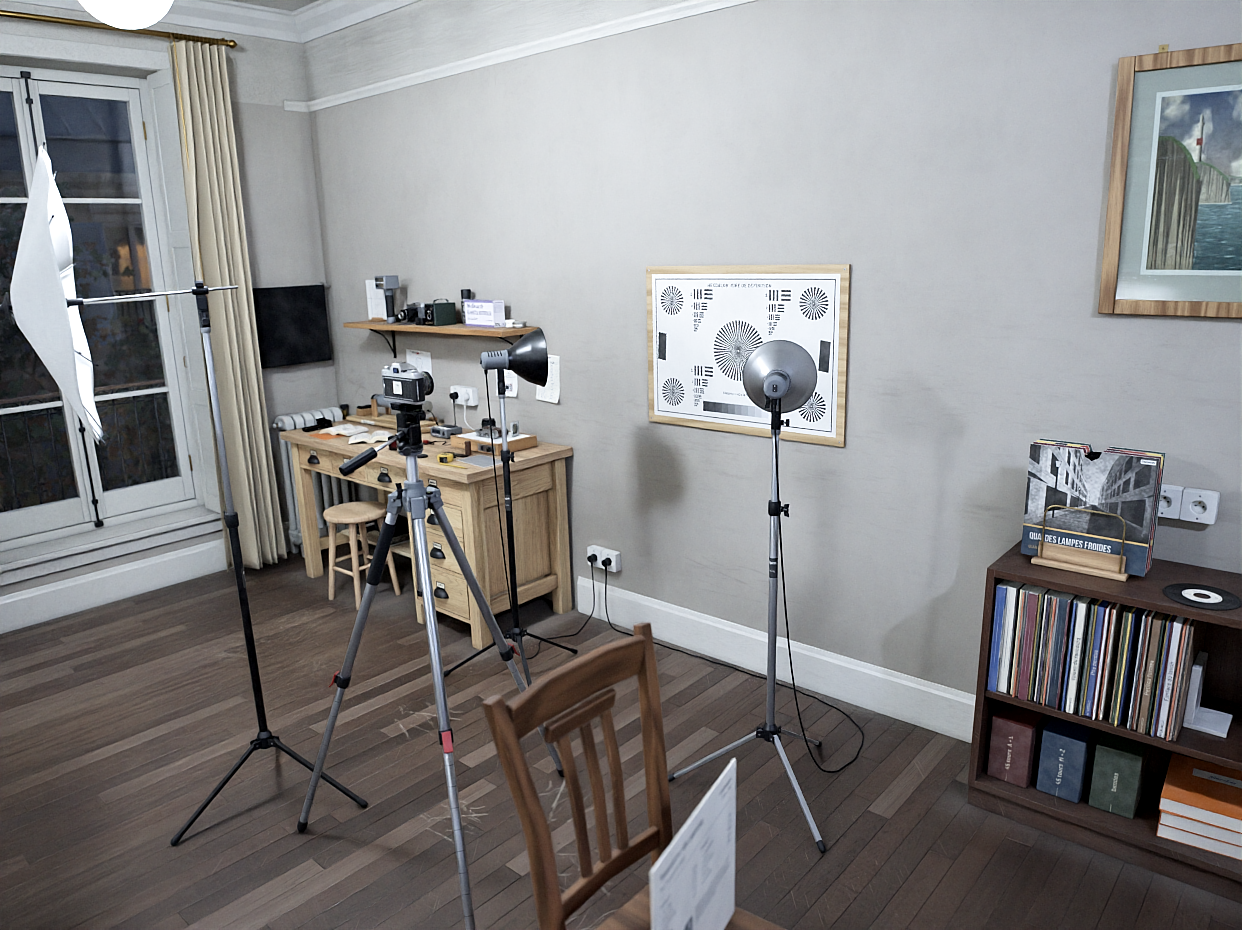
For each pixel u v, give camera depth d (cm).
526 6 350.6
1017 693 238.6
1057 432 249.6
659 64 314.2
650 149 324.6
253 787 271.4
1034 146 238.0
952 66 247.9
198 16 414.9
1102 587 218.9
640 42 317.6
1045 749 240.0
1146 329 229.0
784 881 225.0
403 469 376.7
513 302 391.2
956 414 268.4
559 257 366.8
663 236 328.8
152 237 438.3
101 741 298.9
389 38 411.9
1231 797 218.3
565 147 352.2
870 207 273.1
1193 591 213.7
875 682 304.9
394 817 255.6
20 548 410.0
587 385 371.0
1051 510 233.6
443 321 406.0
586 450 379.4
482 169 387.2
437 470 353.1
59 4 371.5
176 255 432.0
